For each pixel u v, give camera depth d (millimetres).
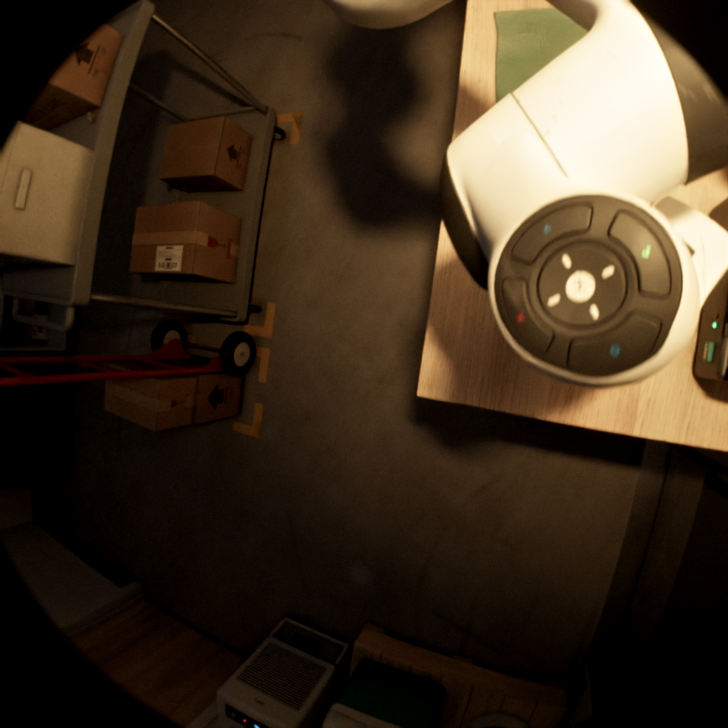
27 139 734
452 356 518
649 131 148
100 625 1706
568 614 1257
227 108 1792
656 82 137
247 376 1734
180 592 1914
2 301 1735
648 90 140
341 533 1569
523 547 1319
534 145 167
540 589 1294
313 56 1622
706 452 802
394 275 1488
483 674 1305
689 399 418
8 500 2142
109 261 2097
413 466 1462
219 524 1801
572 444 1267
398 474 1483
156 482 1955
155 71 2006
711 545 779
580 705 1098
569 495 1268
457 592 1399
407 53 1467
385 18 259
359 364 1540
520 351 156
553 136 166
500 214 165
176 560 1916
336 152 1577
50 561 1977
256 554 1724
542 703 1147
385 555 1502
